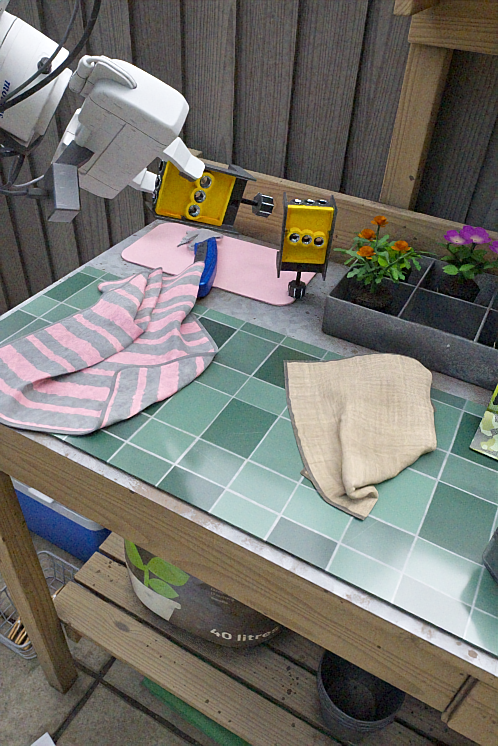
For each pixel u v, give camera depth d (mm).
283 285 811
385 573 472
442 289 735
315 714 952
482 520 516
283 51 805
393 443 570
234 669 1001
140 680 1208
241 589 561
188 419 597
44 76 479
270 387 642
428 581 468
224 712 948
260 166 925
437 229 771
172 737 1130
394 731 937
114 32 918
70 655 1136
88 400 610
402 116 731
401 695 852
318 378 652
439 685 484
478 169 766
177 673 991
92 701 1172
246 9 805
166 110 471
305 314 763
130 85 457
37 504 1336
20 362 652
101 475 545
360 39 748
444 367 673
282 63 815
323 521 508
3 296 1487
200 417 601
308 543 490
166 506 518
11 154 526
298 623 543
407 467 561
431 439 569
